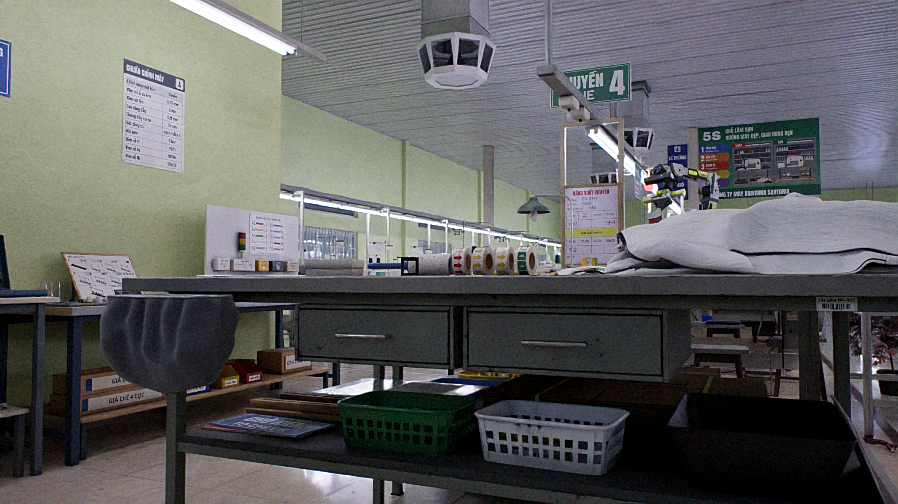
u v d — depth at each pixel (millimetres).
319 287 1441
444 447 1464
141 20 4366
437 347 1384
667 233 1383
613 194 5180
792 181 16171
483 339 1343
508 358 1320
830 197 29159
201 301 1438
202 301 1439
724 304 1162
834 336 2108
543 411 1551
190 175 4723
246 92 5264
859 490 1216
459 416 1510
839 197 29018
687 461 1209
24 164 3647
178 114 4630
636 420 1638
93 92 4038
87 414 3370
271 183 5518
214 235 4583
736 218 1314
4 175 3548
